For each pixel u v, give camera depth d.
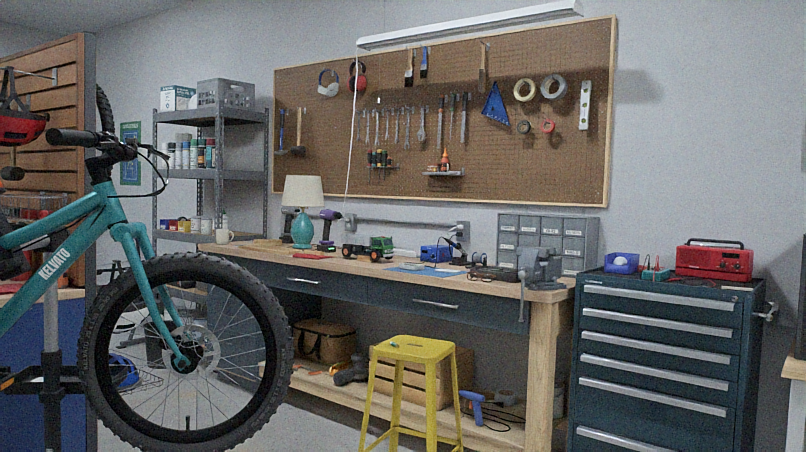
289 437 2.966
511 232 2.864
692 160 2.501
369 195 3.597
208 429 1.401
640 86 2.624
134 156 1.388
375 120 3.559
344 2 3.720
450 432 2.669
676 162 2.541
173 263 1.351
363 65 3.542
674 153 2.545
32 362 1.934
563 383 2.760
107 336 1.356
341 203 3.791
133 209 5.448
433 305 2.670
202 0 4.671
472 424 2.659
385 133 3.514
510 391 2.982
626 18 2.651
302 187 3.499
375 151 3.566
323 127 3.836
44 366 1.613
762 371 2.363
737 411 2.004
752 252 2.307
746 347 1.982
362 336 3.713
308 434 3.010
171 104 4.270
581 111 2.704
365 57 3.594
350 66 3.592
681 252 2.414
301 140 3.969
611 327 2.265
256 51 4.273
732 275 2.292
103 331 1.351
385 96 3.505
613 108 2.701
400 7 3.446
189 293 4.122
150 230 5.270
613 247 2.721
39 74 2.202
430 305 2.680
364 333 3.702
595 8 2.737
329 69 3.705
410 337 2.501
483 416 2.758
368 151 3.546
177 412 3.243
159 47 5.086
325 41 3.835
